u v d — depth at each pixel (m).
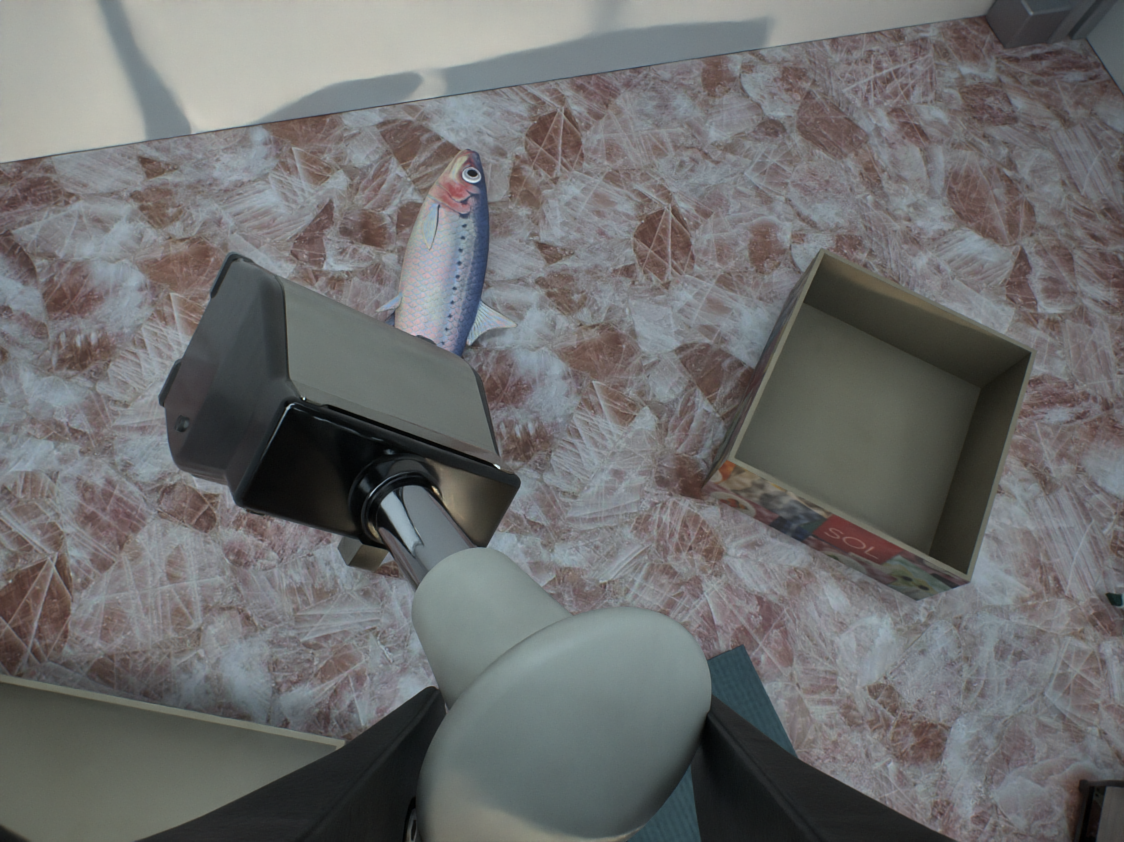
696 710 0.119
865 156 0.616
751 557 0.489
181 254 0.521
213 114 0.545
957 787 0.453
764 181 0.596
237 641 0.439
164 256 0.519
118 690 0.424
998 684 0.477
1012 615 0.494
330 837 0.080
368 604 0.454
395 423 0.181
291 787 0.088
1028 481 0.529
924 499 0.512
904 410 0.535
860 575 0.493
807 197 0.595
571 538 0.481
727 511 0.498
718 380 0.531
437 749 0.104
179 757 0.413
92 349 0.491
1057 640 0.491
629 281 0.551
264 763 0.416
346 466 0.170
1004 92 0.657
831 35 0.654
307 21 0.502
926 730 0.463
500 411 0.506
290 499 0.167
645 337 0.537
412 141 0.574
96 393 0.481
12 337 0.488
